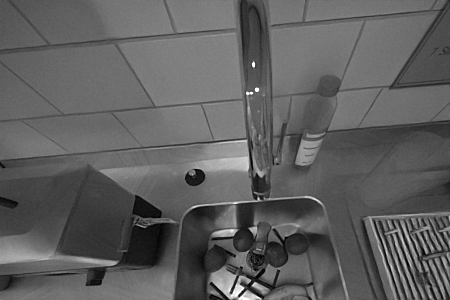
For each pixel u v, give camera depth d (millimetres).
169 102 330
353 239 385
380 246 350
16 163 439
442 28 258
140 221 284
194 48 258
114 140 403
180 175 469
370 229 373
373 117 401
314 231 490
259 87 102
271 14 231
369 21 246
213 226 564
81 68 270
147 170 480
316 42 263
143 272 374
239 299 513
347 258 369
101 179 257
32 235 193
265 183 166
